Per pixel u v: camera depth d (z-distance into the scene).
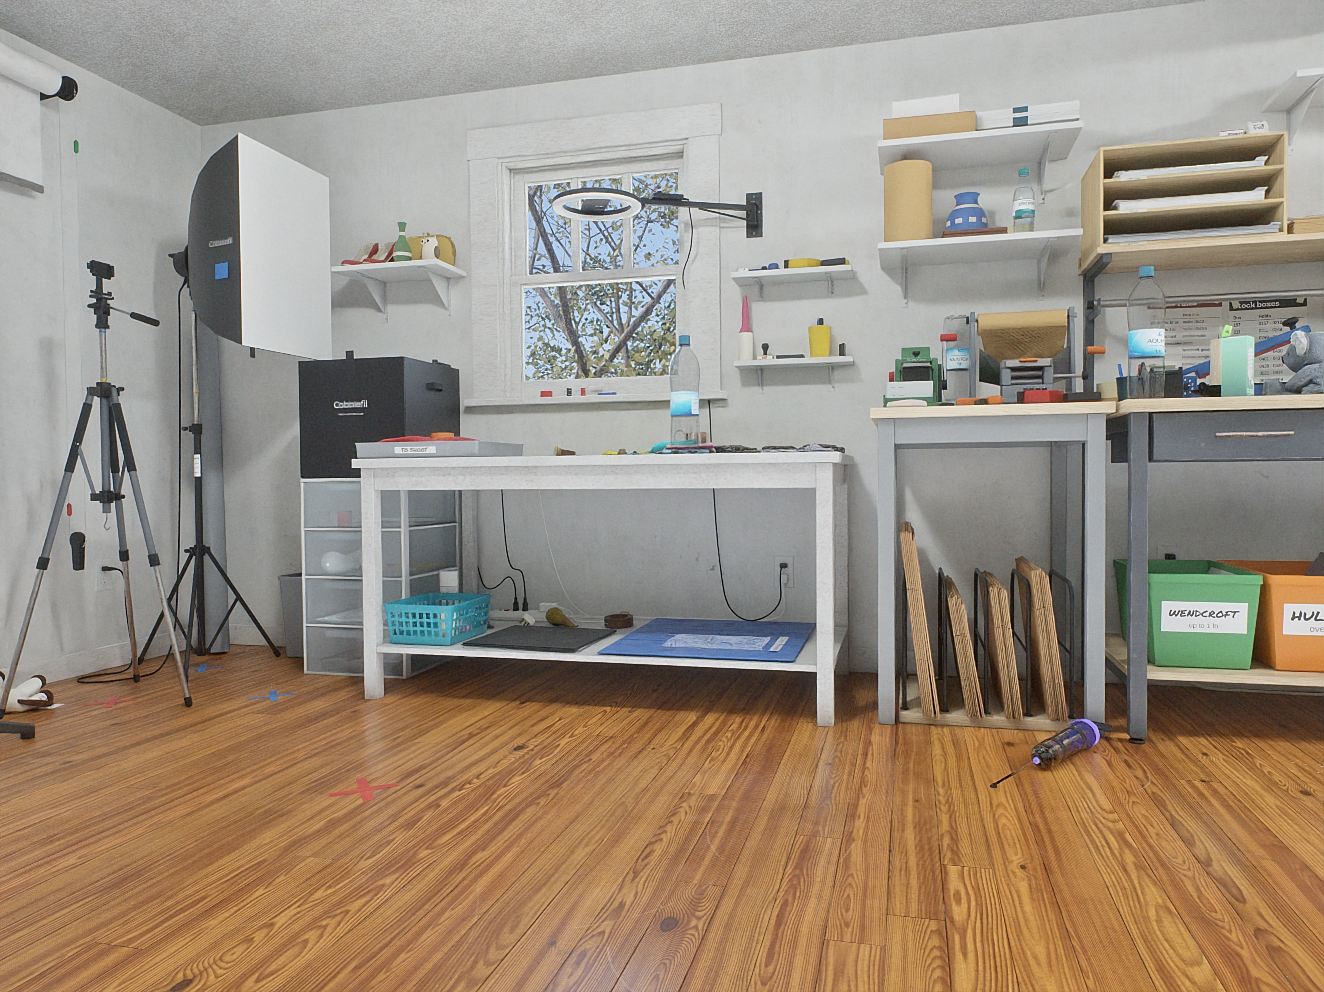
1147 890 1.564
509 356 3.656
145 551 3.667
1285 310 2.945
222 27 3.095
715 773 2.198
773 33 3.172
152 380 3.703
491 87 3.590
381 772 2.228
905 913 1.490
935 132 2.946
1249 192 2.664
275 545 3.919
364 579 2.952
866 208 3.266
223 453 3.972
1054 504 3.064
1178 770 2.190
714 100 3.393
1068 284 3.106
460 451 2.849
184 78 3.485
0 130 3.011
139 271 3.641
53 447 3.273
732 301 3.396
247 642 3.953
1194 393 2.609
